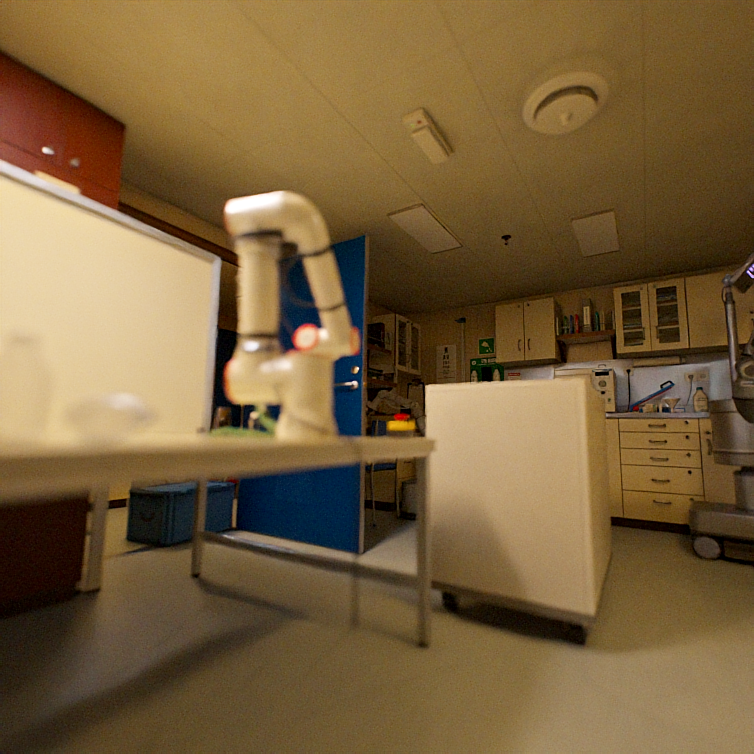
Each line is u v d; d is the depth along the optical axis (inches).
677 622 65.10
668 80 68.33
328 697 45.44
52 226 65.02
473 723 41.74
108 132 76.85
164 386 79.49
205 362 87.49
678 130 79.47
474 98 72.64
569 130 76.85
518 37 61.33
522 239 125.11
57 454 19.73
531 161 89.21
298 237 42.67
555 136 81.60
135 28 60.89
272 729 40.45
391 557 96.32
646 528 128.84
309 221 41.74
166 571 84.50
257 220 41.83
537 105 72.86
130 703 43.93
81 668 50.14
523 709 43.98
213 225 118.85
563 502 58.16
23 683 47.04
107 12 58.61
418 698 45.52
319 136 82.65
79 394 67.10
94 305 69.64
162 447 24.04
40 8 58.20
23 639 56.72
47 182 63.71
